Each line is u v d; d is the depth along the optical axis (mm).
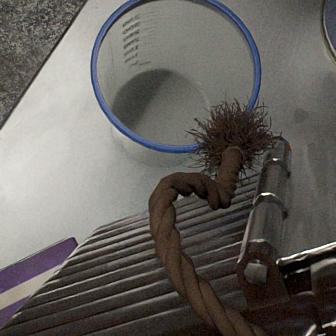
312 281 70
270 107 474
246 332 67
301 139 471
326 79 482
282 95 477
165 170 458
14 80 1388
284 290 73
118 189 452
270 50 483
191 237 113
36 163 450
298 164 121
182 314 80
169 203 77
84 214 446
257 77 373
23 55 1400
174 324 78
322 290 68
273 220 84
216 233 110
